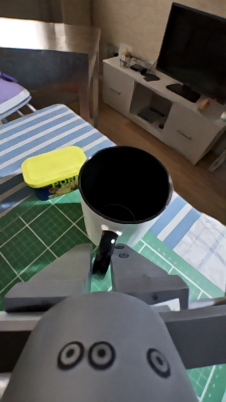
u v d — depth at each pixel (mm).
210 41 1051
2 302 185
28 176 218
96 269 126
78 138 340
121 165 184
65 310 50
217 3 1043
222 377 166
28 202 253
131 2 1412
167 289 71
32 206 250
